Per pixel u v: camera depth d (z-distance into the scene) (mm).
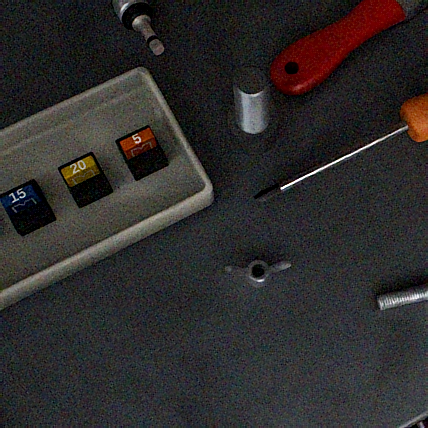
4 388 468
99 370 475
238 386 479
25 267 482
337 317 494
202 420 473
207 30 533
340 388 483
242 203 506
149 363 478
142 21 511
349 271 501
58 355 475
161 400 473
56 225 489
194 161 487
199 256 496
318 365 486
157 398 474
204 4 537
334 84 531
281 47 534
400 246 508
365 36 528
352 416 480
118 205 495
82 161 473
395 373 488
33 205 479
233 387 479
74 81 517
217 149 513
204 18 534
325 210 509
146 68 523
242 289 493
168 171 503
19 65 516
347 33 524
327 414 479
